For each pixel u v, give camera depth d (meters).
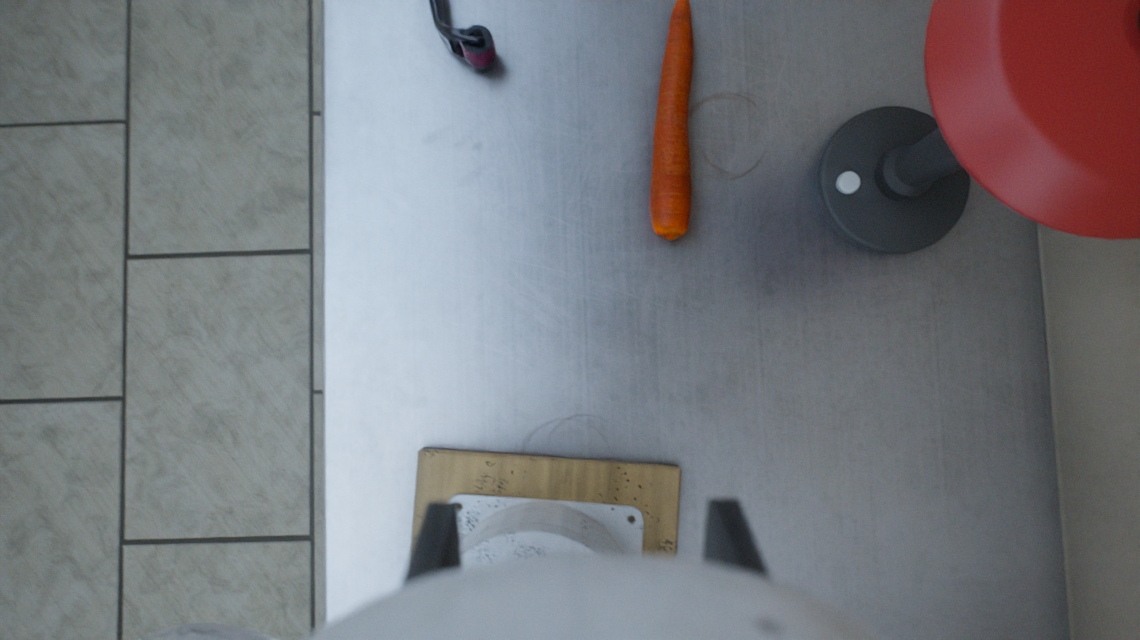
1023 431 0.427
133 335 1.357
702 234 0.440
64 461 1.343
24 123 1.395
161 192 1.378
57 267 1.370
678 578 0.057
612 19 0.451
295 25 1.394
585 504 0.414
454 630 0.051
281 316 1.354
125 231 1.375
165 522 1.332
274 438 1.338
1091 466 0.397
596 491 0.419
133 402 1.348
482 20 0.453
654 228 0.423
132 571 1.325
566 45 0.451
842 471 0.428
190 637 0.179
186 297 1.360
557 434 0.433
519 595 0.054
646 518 0.417
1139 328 0.360
